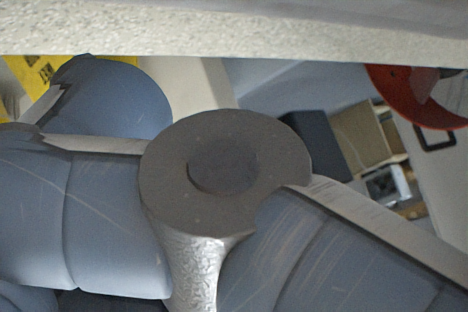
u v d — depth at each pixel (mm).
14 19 398
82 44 461
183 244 75
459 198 3527
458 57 804
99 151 82
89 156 81
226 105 2623
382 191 6079
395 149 5615
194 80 2636
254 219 73
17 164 82
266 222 73
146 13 448
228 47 551
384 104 5599
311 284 70
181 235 74
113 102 102
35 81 2525
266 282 72
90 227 79
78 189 80
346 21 564
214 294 80
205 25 496
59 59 2408
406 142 3644
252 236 73
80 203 79
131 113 102
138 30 468
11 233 82
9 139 85
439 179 3573
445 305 65
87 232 80
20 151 83
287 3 496
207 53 549
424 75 2709
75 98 102
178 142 80
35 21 409
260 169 76
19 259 83
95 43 466
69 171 81
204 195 76
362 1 537
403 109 2724
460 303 65
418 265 67
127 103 102
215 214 74
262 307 73
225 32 520
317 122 5154
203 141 79
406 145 3644
